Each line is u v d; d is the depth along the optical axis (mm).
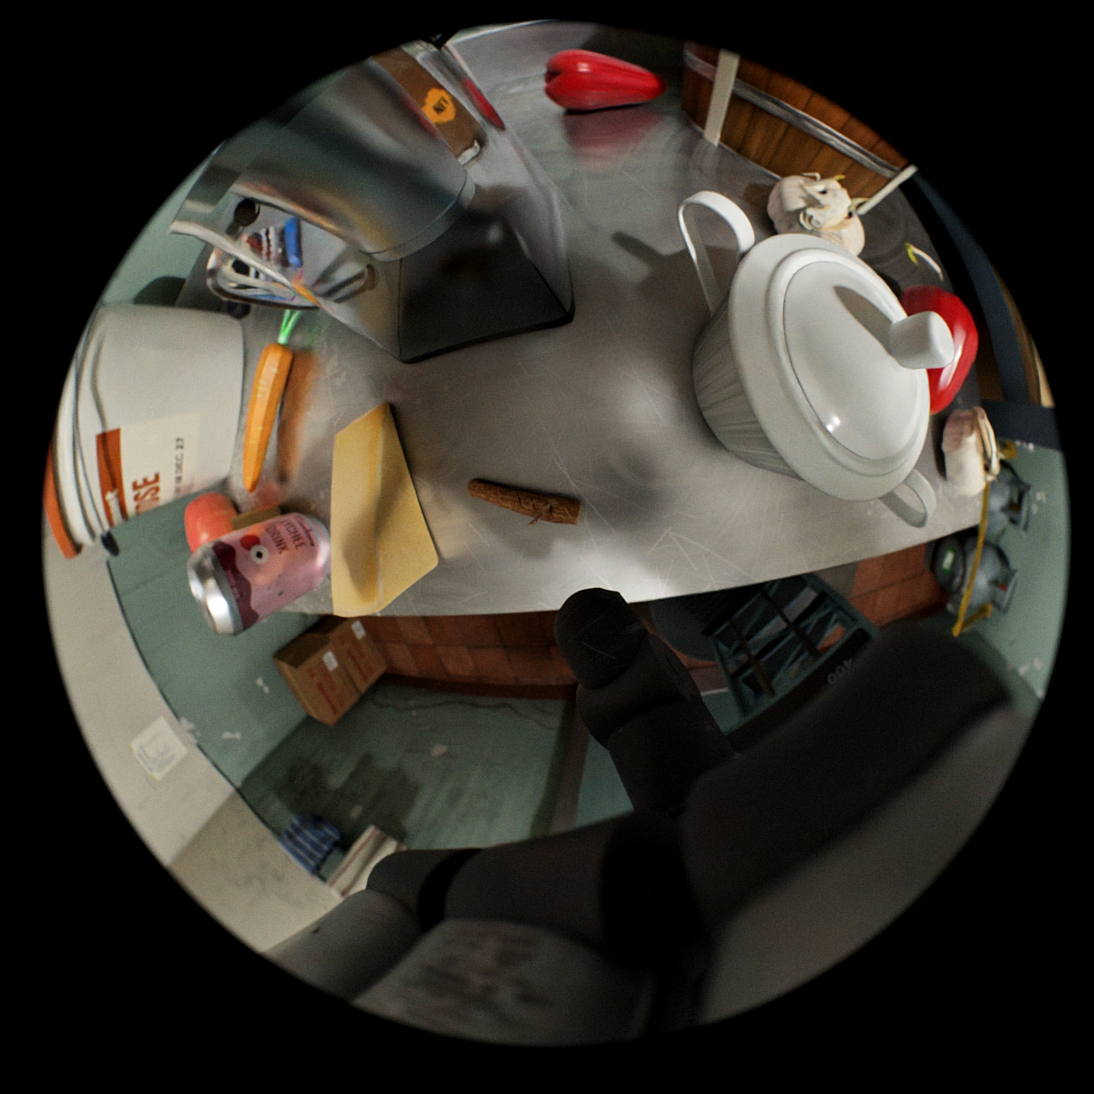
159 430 94
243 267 98
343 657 1282
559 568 167
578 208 102
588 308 123
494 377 142
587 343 129
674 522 147
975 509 79
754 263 53
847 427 57
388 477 147
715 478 136
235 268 93
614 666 69
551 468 151
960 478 69
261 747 800
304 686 1012
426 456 163
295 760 834
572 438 145
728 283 103
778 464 87
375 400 158
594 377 133
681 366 123
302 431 177
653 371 127
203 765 417
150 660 365
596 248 110
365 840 489
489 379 143
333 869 375
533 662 1308
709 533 145
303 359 159
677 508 145
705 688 1025
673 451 137
